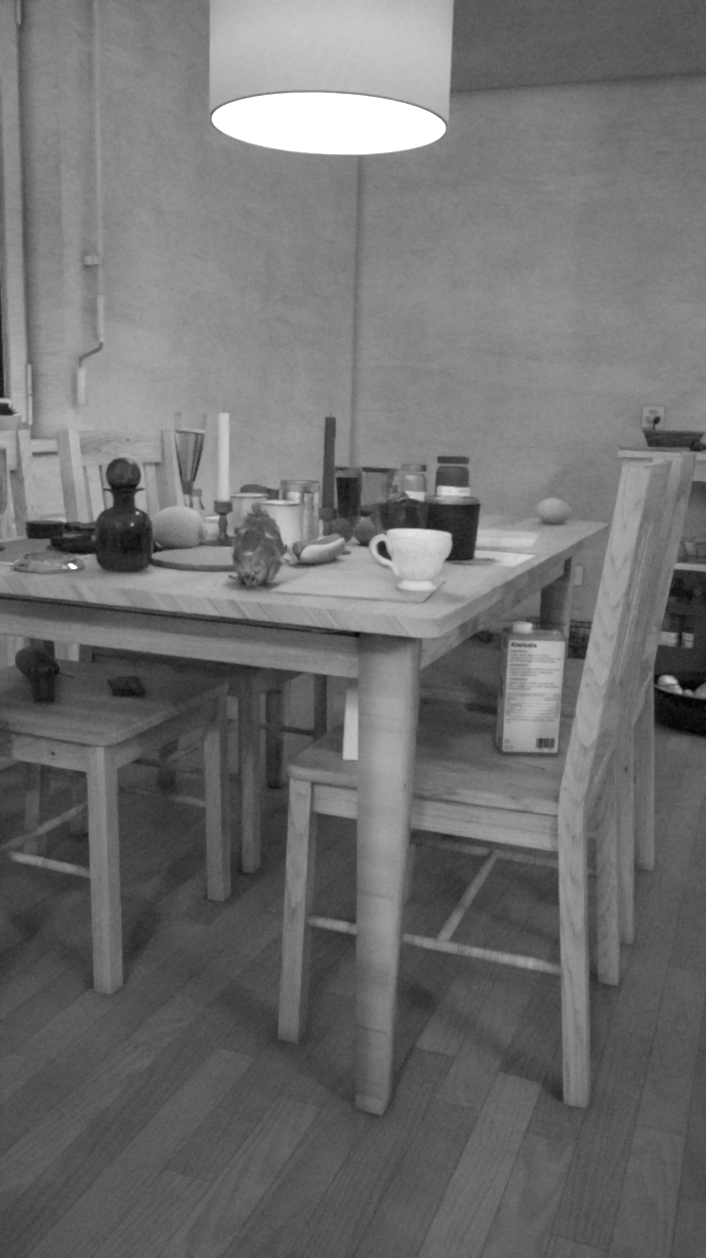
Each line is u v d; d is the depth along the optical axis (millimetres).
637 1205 1367
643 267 4473
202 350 3698
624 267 4500
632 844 2023
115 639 1551
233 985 1858
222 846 2151
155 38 3252
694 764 3148
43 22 2845
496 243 4670
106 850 1769
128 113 3162
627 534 1392
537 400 4725
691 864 2432
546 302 4638
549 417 4719
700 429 4504
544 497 4788
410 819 1475
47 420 3058
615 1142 1485
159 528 1783
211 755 2116
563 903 1511
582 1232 1318
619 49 4026
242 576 1439
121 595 1411
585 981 1523
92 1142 1451
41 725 1775
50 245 2956
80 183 2987
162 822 2577
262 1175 1399
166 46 3310
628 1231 1322
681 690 3519
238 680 2244
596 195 4490
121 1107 1525
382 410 4988
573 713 2007
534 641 1655
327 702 2608
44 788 2298
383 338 4926
